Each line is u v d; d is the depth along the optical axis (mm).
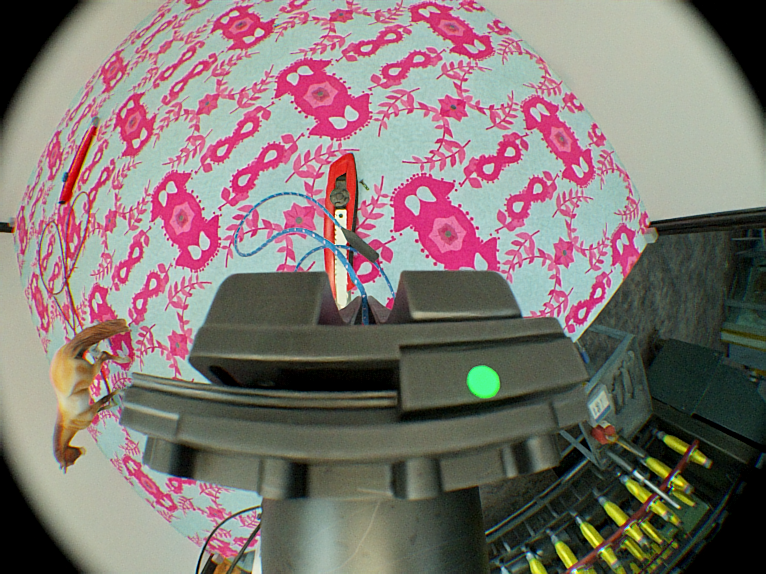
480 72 254
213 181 248
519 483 1305
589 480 1363
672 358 1021
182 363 260
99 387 253
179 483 271
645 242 283
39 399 181
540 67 256
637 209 278
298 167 253
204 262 254
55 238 229
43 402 187
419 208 263
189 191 247
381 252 264
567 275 277
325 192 257
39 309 233
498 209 267
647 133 199
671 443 696
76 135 217
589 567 747
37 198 215
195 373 262
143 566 156
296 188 255
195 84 234
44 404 187
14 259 208
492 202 266
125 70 216
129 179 238
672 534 831
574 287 279
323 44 241
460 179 263
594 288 281
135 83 222
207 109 239
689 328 1337
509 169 265
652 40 104
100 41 161
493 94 257
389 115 254
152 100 230
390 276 266
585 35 171
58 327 240
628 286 1250
